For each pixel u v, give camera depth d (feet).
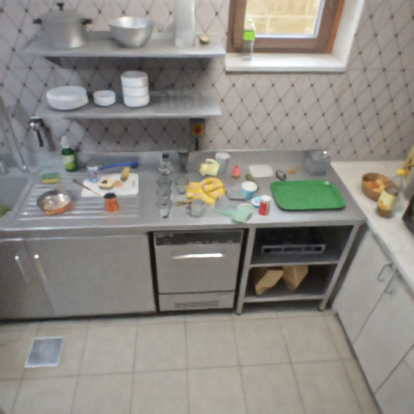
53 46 5.193
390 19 5.972
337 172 7.391
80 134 6.907
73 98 5.766
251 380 6.842
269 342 7.487
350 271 7.241
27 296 6.903
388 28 6.063
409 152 7.770
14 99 6.370
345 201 6.594
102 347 7.293
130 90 5.760
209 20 5.775
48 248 6.106
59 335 7.479
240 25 6.464
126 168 6.856
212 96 6.534
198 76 6.350
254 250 7.163
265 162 7.594
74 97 5.877
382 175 6.861
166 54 5.239
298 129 7.195
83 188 6.638
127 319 7.831
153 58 6.093
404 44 6.257
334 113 7.024
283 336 7.607
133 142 7.106
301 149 7.460
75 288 6.855
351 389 6.759
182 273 6.864
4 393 6.526
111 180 6.632
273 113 6.926
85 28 5.283
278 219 6.125
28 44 5.804
